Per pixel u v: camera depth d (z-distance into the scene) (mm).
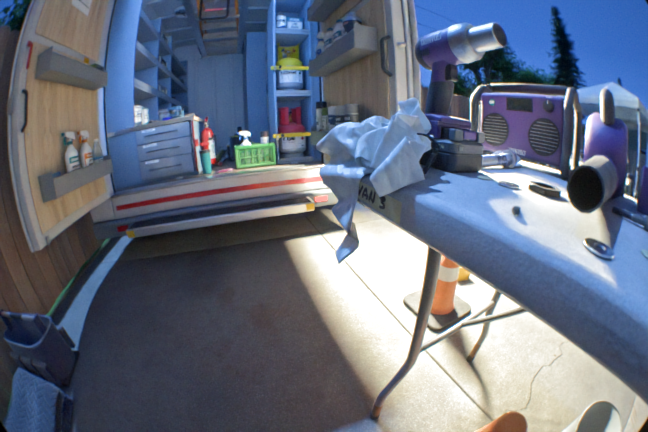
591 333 56
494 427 168
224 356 777
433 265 345
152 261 1418
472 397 531
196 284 1218
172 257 1489
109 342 690
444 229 179
